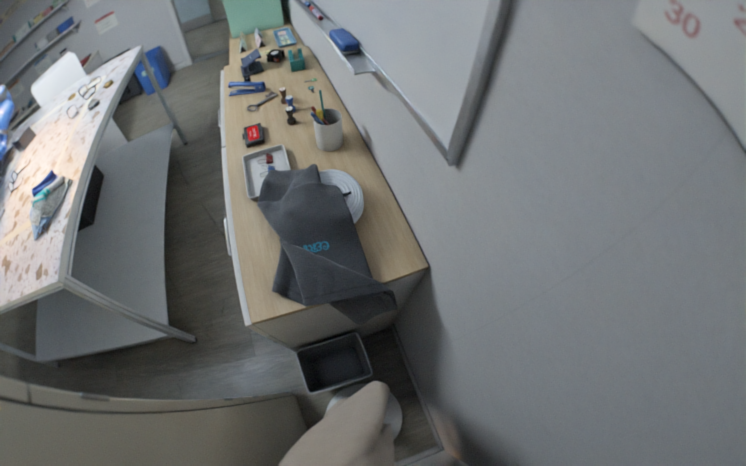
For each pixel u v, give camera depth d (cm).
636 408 14.7
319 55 108.4
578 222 22.7
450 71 33.6
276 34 140.5
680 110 8.9
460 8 25.9
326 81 103.5
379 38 49.4
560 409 27.7
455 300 56.9
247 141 84.5
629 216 16.4
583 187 21.0
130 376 112.4
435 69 36.7
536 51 20.4
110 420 18.4
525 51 21.7
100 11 160.2
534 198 28.4
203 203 168.3
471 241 45.1
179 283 141.5
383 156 75.0
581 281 23.5
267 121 91.7
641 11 7.9
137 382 111.3
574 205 22.7
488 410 50.5
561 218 25.0
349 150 83.7
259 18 138.5
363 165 80.6
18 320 116.1
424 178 55.6
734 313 5.5
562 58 17.9
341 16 64.1
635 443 13.4
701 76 5.7
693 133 8.4
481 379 51.8
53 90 111.7
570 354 26.0
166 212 165.6
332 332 95.1
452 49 31.1
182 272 144.9
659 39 7.7
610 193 18.0
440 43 32.9
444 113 39.1
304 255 61.3
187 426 32.3
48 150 76.5
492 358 46.0
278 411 80.7
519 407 38.3
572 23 14.9
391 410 109.1
